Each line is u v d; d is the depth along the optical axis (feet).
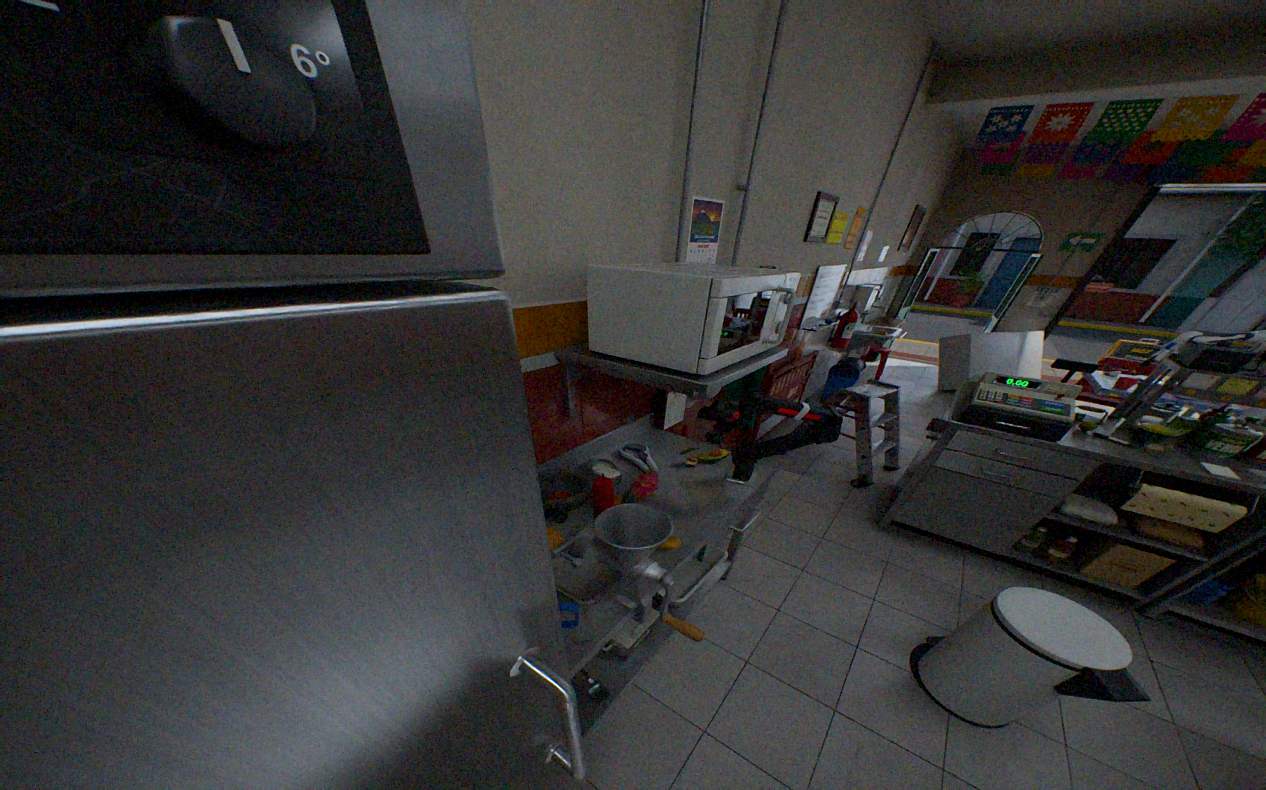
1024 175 13.453
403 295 0.489
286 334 0.409
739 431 9.095
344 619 0.622
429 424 0.582
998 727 4.555
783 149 5.071
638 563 2.574
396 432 0.548
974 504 6.560
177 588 0.436
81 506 0.354
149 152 0.297
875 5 5.206
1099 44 7.153
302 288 0.484
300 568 0.531
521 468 0.779
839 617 5.825
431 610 0.765
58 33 0.251
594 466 4.173
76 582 0.373
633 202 3.535
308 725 0.662
